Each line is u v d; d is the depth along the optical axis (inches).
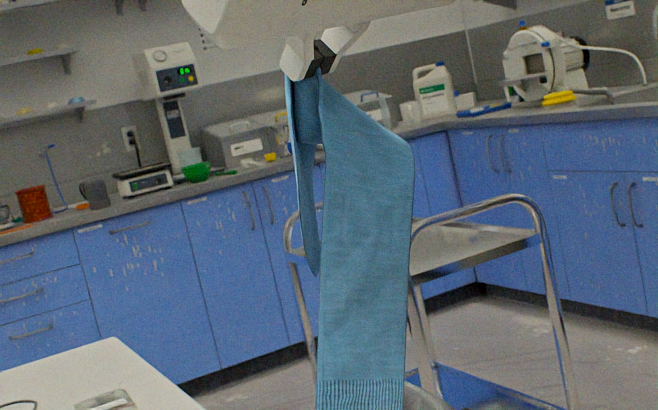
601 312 151.18
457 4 201.26
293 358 165.62
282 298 161.01
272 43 183.88
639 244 134.66
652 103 125.86
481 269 175.12
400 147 22.94
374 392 22.75
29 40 164.67
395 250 22.80
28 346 143.59
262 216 158.66
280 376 159.79
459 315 172.51
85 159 169.64
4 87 163.33
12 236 140.85
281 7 18.50
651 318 140.85
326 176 21.98
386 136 22.80
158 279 151.64
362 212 22.36
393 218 22.70
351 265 22.32
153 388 55.10
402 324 23.03
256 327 159.27
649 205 130.74
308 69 21.60
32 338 143.78
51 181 167.35
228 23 17.79
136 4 172.25
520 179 156.50
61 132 167.64
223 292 156.44
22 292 142.80
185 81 161.06
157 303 151.78
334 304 22.19
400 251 22.86
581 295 149.96
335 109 22.07
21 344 143.14
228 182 154.80
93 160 170.28
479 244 99.35
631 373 127.95
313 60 21.45
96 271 147.36
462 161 171.15
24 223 149.59
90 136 169.83
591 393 124.17
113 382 58.16
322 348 22.12
